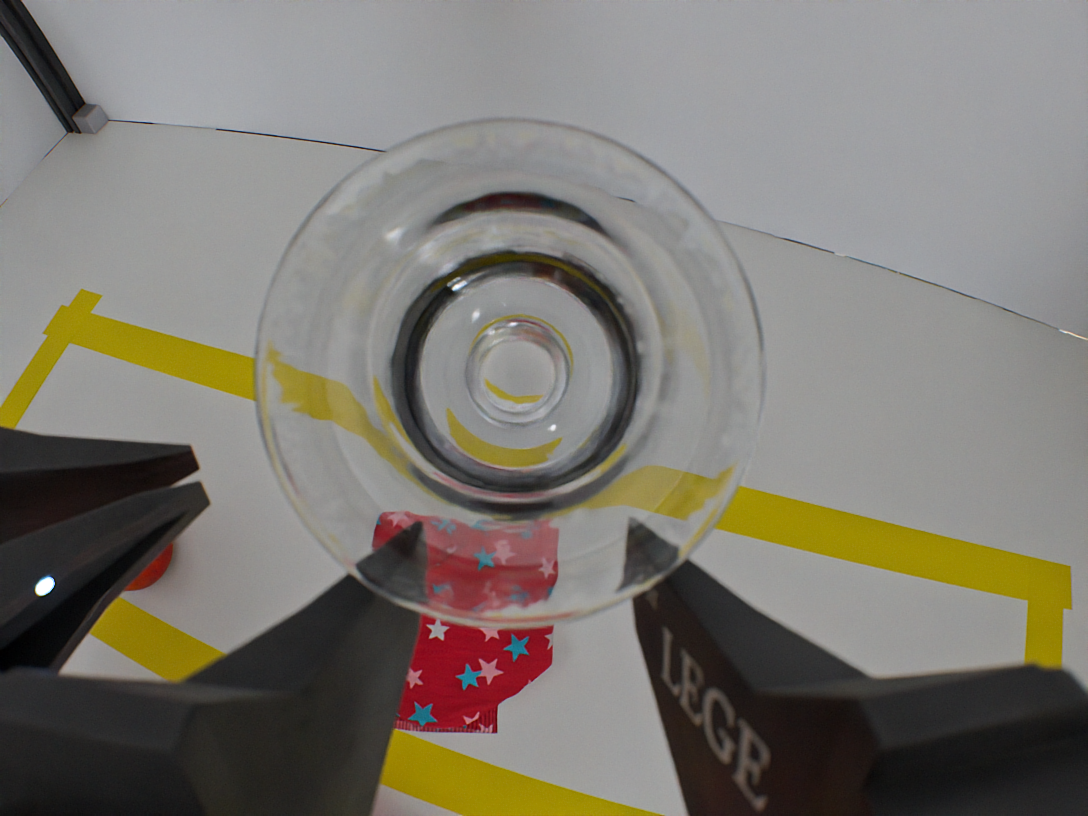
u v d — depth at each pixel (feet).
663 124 1.506
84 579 0.425
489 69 1.516
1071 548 1.234
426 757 1.087
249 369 1.504
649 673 0.352
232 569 1.262
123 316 1.601
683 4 1.211
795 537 1.283
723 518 1.308
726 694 0.248
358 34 1.518
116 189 1.875
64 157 2.000
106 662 1.152
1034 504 1.293
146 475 0.451
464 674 1.151
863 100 1.250
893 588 1.220
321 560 1.275
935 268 1.568
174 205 1.813
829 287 1.606
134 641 1.178
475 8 1.368
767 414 1.425
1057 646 1.125
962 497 1.312
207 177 1.869
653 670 0.344
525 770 1.077
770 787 0.207
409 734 1.109
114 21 1.640
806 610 1.208
